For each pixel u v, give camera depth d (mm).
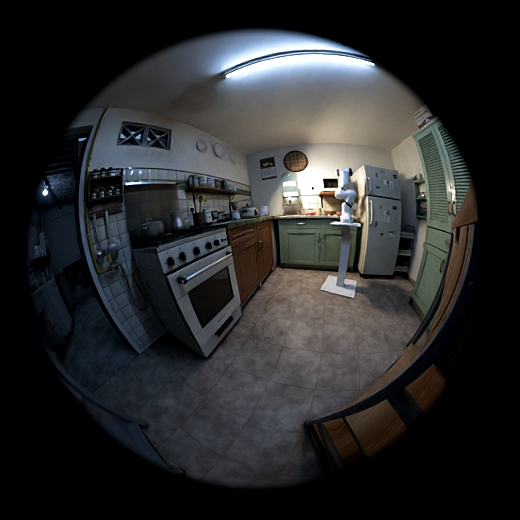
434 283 409
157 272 572
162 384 494
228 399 487
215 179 1464
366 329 793
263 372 678
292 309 1277
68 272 858
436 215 344
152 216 888
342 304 1188
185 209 1214
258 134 1457
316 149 1691
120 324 599
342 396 376
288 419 336
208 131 1186
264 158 2135
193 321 668
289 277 1946
